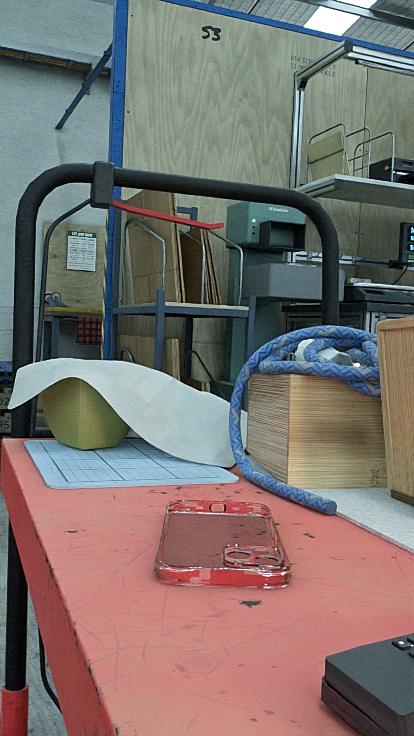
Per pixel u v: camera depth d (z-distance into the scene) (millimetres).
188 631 318
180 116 3023
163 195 2388
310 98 3255
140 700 257
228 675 278
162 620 328
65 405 741
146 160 2978
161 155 3002
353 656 257
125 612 336
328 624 332
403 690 235
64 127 5087
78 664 304
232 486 621
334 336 685
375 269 3448
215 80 3073
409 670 248
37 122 5014
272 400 643
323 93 3279
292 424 602
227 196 1030
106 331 2957
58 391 749
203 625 325
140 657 290
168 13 2975
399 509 550
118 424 762
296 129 3103
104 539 449
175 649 299
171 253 2372
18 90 4952
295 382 602
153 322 3034
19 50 4780
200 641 308
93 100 5154
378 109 3398
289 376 604
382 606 357
